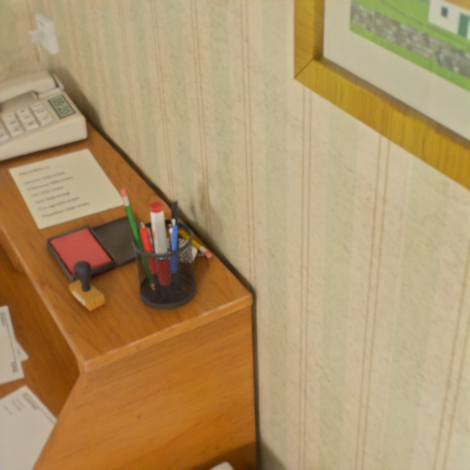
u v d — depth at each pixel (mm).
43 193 1384
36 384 1433
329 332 1014
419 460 919
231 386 1231
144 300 1133
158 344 1106
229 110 1062
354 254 899
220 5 989
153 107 1306
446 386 823
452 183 712
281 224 1035
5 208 1352
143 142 1404
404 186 776
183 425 1219
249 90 994
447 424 844
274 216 1045
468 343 767
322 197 921
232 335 1175
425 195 752
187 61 1129
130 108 1407
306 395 1139
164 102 1256
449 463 865
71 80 1678
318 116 872
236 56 995
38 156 1491
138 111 1376
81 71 1594
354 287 923
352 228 885
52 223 1309
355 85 758
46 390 1420
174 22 1126
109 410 1121
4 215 1335
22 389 1423
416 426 901
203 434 1254
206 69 1083
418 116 702
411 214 781
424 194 753
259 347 1237
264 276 1135
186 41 1111
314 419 1142
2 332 1545
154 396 1154
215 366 1189
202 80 1106
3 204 1362
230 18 977
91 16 1432
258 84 968
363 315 925
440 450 873
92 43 1476
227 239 1210
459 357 787
